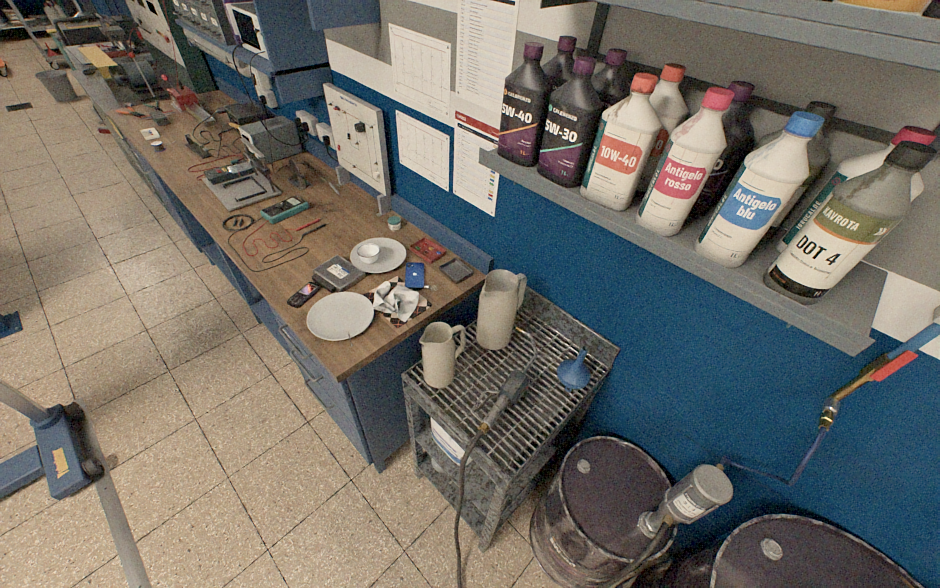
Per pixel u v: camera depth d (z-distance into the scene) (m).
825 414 0.782
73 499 1.678
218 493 1.727
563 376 1.220
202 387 2.085
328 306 1.333
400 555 1.603
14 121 4.137
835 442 0.889
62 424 1.818
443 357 1.271
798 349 0.847
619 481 1.294
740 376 0.977
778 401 0.938
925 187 0.600
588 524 1.198
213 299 2.530
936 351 0.685
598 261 1.119
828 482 0.948
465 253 1.529
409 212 1.680
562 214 1.129
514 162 0.881
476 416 1.089
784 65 0.645
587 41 0.847
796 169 0.534
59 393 2.014
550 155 0.803
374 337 1.262
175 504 1.687
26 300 2.435
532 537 1.630
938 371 0.696
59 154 3.710
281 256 1.514
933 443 0.755
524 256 1.335
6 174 3.417
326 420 1.994
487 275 1.495
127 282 2.592
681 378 1.112
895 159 0.469
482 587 1.543
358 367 1.208
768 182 0.549
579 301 1.252
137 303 2.469
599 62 0.851
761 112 0.696
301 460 1.847
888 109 0.588
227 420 1.964
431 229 1.621
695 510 0.965
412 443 1.557
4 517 1.617
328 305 1.336
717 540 0.993
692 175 0.623
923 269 0.646
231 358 2.223
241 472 1.794
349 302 1.353
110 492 1.701
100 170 3.551
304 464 1.835
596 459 1.342
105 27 2.631
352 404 1.347
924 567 0.883
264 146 1.951
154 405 1.998
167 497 1.704
